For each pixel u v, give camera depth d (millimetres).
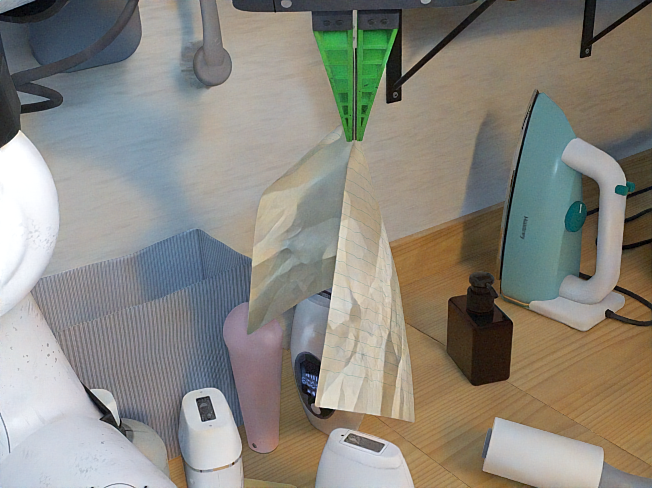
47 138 770
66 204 804
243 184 927
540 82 1194
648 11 1302
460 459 785
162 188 864
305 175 579
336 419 798
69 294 790
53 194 254
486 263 1186
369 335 575
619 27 1269
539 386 893
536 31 1151
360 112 514
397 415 632
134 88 808
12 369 395
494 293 853
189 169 877
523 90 1176
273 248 617
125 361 728
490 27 1091
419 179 1103
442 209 1152
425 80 1049
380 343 593
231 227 936
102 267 802
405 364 665
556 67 1205
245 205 938
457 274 1156
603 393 876
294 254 646
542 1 1138
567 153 964
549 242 1004
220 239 932
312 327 770
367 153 1029
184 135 860
